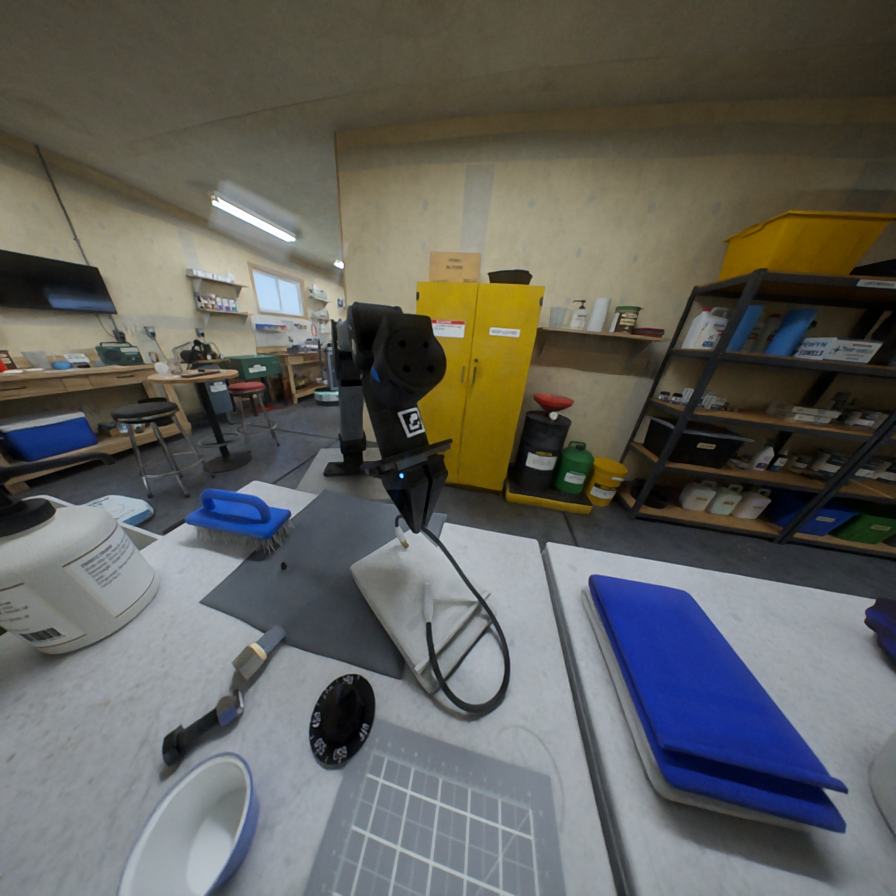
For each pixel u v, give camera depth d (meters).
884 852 0.148
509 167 1.484
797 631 0.293
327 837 0.149
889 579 1.415
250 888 0.132
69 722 0.184
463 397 1.774
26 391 1.610
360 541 0.407
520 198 1.542
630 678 0.215
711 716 0.179
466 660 0.258
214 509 0.383
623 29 0.935
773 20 0.846
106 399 2.322
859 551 1.574
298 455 2.544
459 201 1.620
